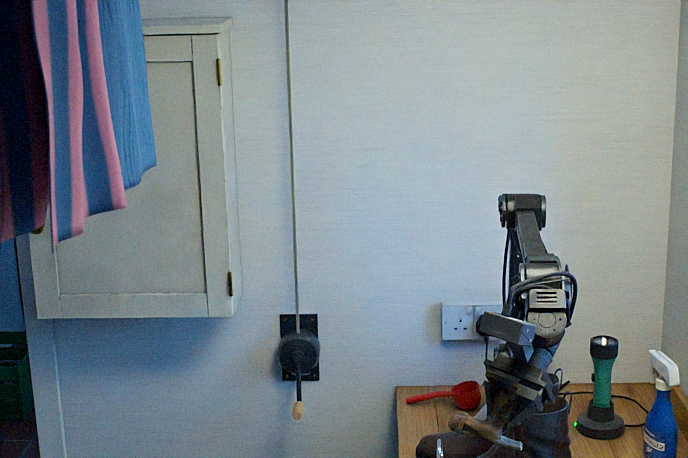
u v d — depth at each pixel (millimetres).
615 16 2373
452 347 2590
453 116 2441
